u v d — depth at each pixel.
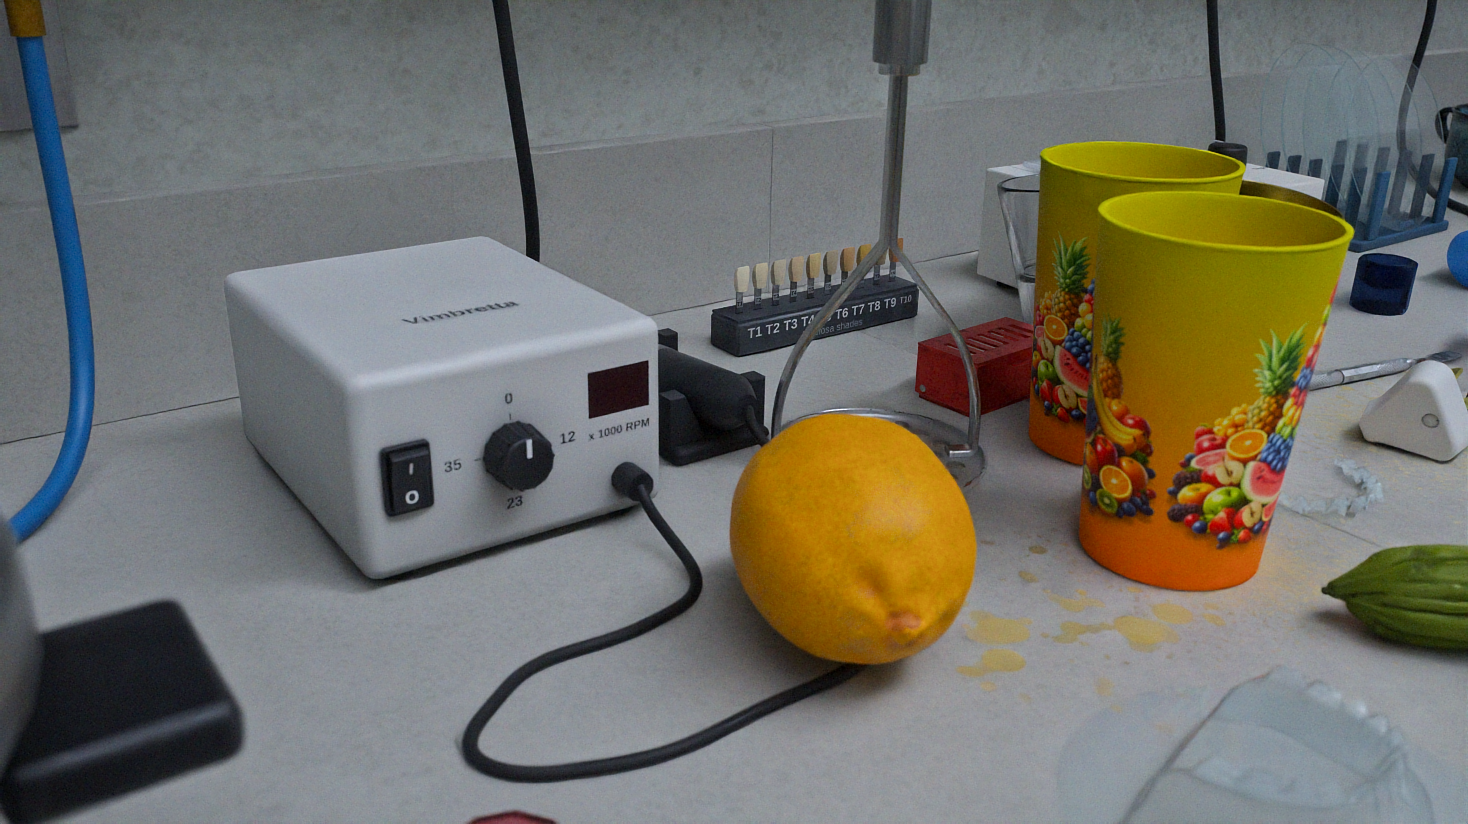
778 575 0.363
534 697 0.380
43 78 0.482
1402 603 0.401
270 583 0.440
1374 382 0.639
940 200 0.827
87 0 0.526
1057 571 0.456
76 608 0.424
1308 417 0.594
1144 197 0.456
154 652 0.216
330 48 0.589
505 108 0.650
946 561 0.359
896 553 0.354
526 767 0.343
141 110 0.552
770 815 0.333
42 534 0.471
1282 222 0.447
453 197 0.630
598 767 0.345
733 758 0.355
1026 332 0.616
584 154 0.664
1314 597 0.441
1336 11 1.048
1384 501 0.512
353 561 0.440
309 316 0.461
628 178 0.685
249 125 0.580
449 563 0.455
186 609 0.424
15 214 0.520
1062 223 0.508
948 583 0.361
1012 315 0.733
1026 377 0.602
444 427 0.427
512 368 0.435
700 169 0.710
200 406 0.589
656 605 0.430
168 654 0.215
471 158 0.633
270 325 0.465
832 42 0.757
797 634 0.369
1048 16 0.855
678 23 0.692
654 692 0.384
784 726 0.369
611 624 0.419
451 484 0.436
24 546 0.463
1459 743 0.366
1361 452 0.557
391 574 0.435
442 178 0.623
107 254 0.546
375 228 0.611
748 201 0.737
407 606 0.428
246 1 0.562
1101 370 0.437
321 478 0.449
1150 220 0.460
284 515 0.488
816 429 0.387
